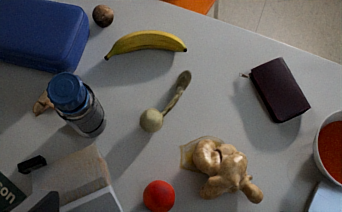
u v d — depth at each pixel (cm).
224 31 66.7
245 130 59.4
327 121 55.5
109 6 69.0
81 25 59.9
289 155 57.8
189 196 55.4
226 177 48.8
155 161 57.5
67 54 57.3
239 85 62.5
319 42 149.5
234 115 60.4
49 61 56.8
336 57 146.7
